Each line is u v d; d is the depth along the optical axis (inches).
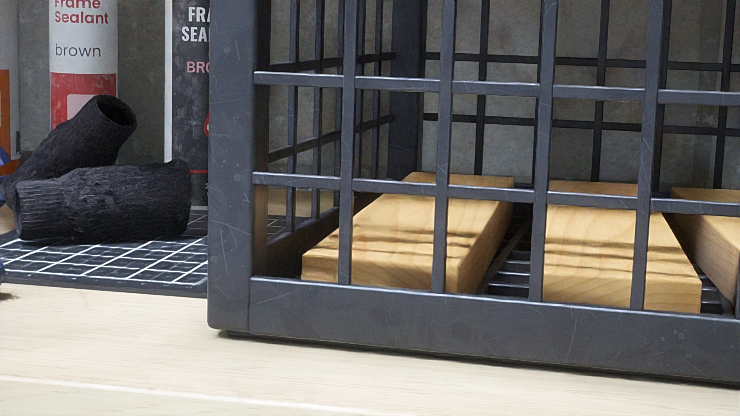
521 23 37.39
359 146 29.77
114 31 34.91
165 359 19.69
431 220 25.05
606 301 20.25
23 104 41.00
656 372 19.12
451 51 19.19
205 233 30.17
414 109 33.04
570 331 19.35
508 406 17.85
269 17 20.52
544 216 19.22
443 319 19.84
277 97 39.25
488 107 37.98
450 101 19.32
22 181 27.68
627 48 36.89
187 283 24.66
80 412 18.39
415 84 19.42
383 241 22.58
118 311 22.67
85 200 27.75
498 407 17.79
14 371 18.80
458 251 21.85
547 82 18.89
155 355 19.89
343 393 18.22
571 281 20.28
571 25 37.11
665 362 19.05
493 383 18.95
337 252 21.41
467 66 37.91
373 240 22.65
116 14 34.99
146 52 39.88
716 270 24.99
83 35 34.23
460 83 19.24
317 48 25.97
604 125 32.51
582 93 18.79
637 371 19.21
